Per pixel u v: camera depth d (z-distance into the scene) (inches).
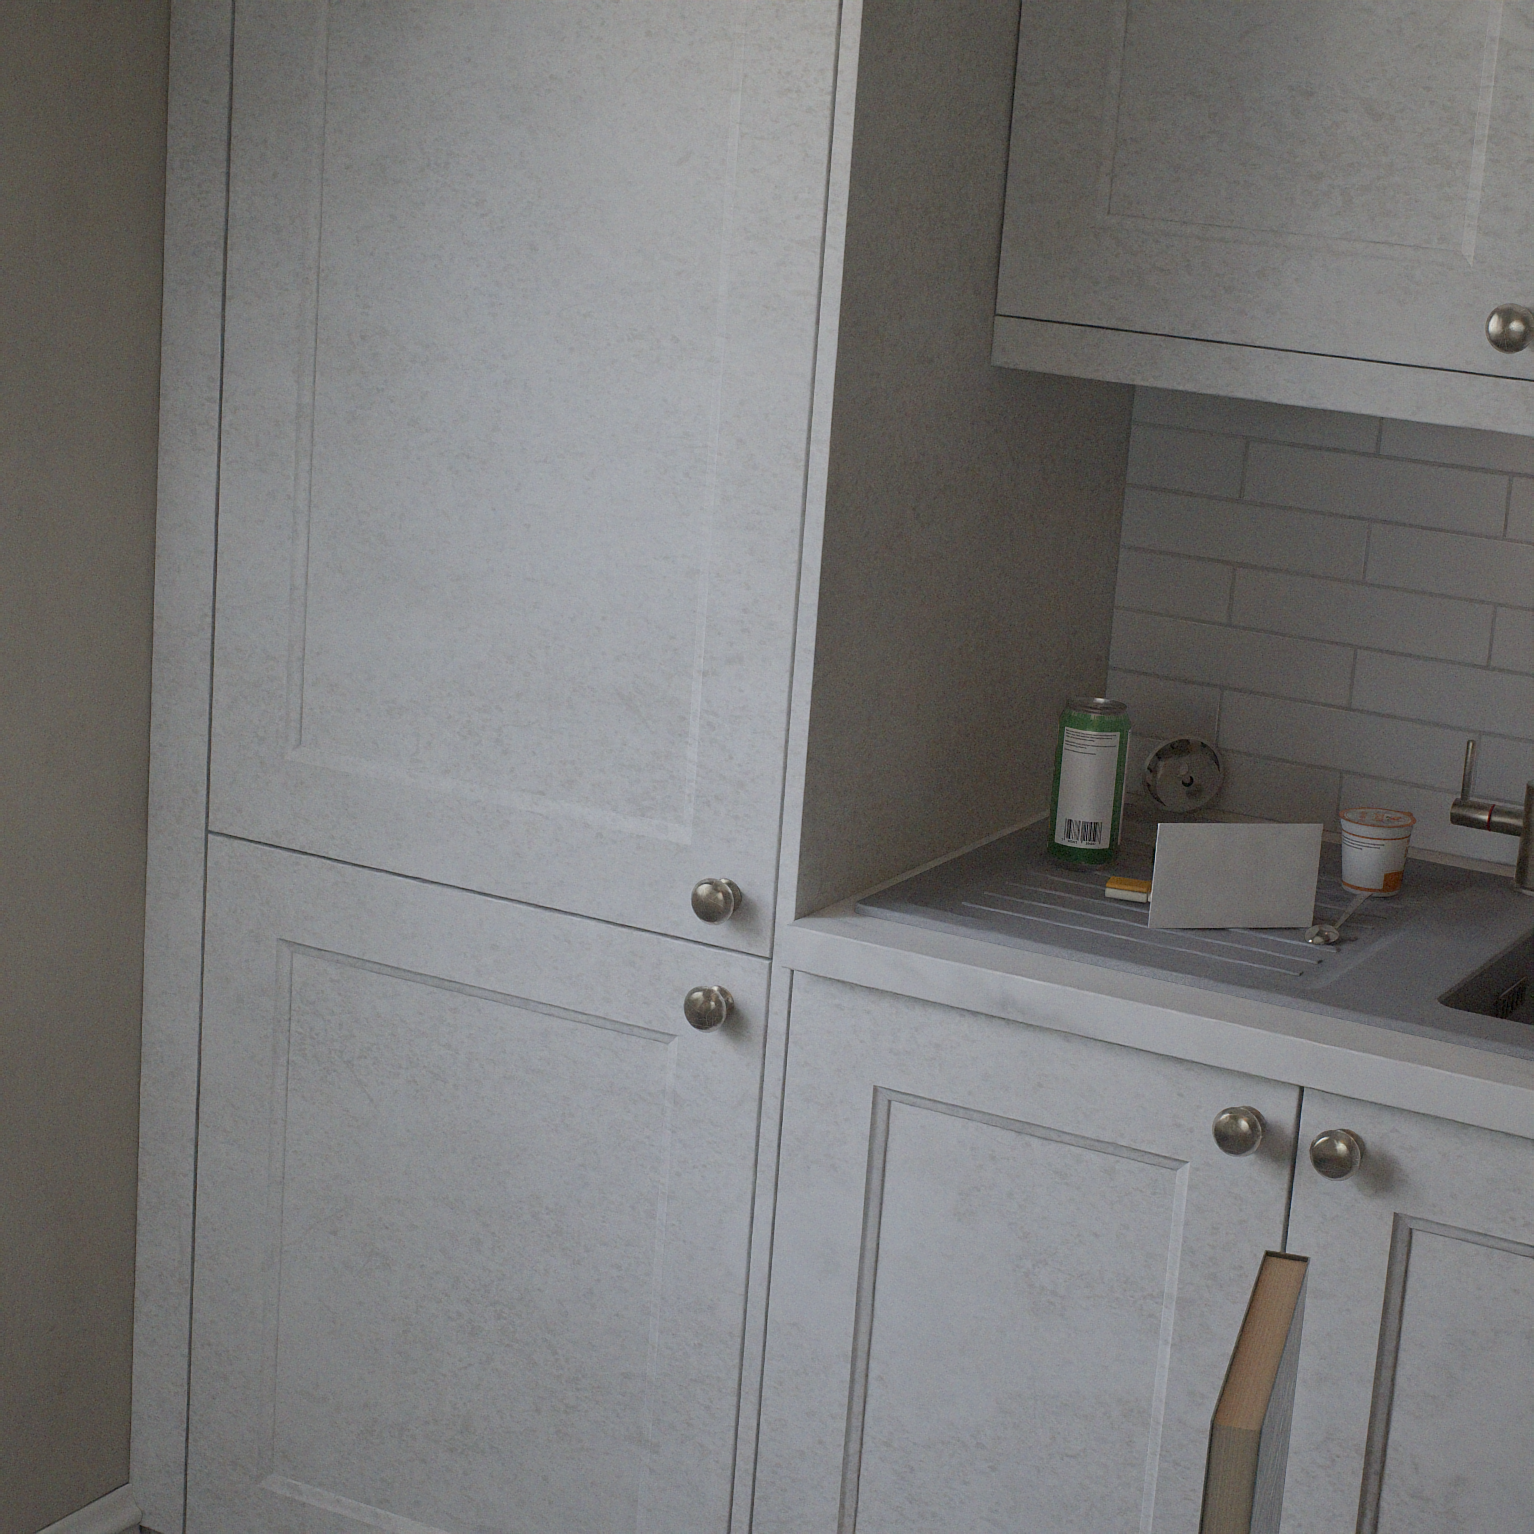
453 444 115.36
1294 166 111.03
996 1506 112.03
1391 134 109.27
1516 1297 101.84
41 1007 120.98
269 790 121.37
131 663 122.07
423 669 117.58
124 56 116.01
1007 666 123.25
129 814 123.49
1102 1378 109.25
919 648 116.39
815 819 111.63
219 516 120.36
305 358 117.54
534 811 115.92
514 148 112.15
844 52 105.28
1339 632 126.69
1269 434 126.70
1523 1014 115.90
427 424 115.74
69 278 115.51
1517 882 120.36
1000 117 114.72
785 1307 114.35
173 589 121.94
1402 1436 104.45
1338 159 110.27
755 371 108.75
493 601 115.66
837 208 106.32
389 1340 123.46
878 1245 112.53
